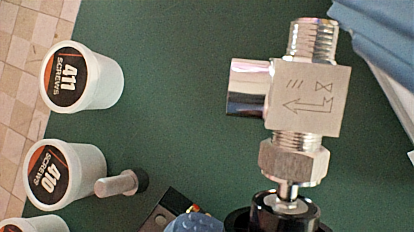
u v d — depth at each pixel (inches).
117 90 16.88
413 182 11.57
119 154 17.25
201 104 15.28
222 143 14.76
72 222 18.54
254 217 4.01
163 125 16.14
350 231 12.39
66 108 15.48
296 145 3.74
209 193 14.95
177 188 15.68
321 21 3.50
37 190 16.23
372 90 12.23
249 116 3.82
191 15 15.67
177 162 15.73
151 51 16.59
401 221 11.69
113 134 17.47
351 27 2.66
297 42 3.62
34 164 16.38
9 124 70.49
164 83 16.19
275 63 3.52
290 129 3.63
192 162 15.38
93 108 16.83
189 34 15.68
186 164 15.51
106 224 17.47
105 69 16.03
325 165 3.91
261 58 14.11
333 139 12.76
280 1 13.84
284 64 3.52
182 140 15.65
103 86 15.90
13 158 69.55
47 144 16.03
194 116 15.41
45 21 66.69
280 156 3.72
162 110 16.19
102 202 17.64
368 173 12.19
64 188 15.44
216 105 14.95
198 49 15.44
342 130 12.63
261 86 3.60
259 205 3.99
